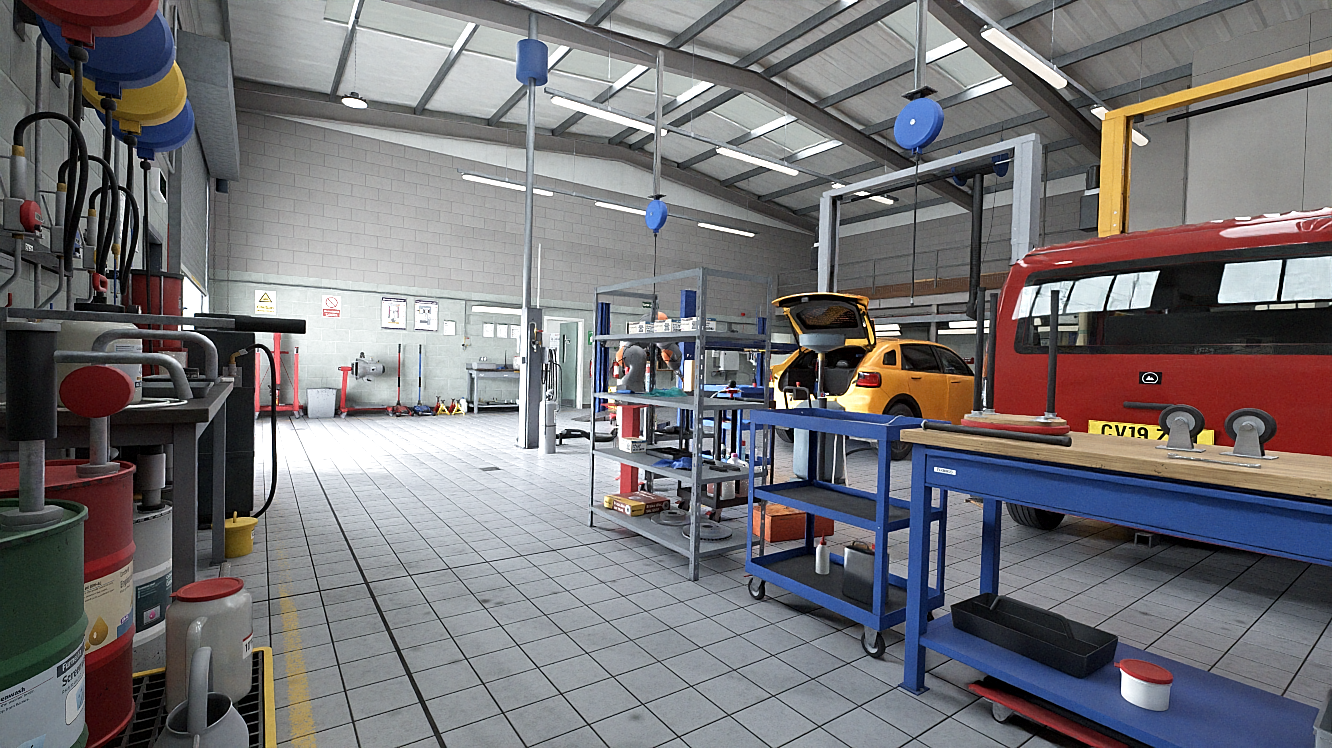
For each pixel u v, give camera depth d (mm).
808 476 2972
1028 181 7195
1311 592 3006
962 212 14949
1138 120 6371
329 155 10471
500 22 7561
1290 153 7763
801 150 13334
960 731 1775
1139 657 1858
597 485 5184
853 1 8069
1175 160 9610
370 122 10738
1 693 803
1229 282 4579
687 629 2415
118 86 2172
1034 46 8915
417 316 11417
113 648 1245
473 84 10372
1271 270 4025
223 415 2984
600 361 11783
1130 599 2857
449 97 10849
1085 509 1581
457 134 11641
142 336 1314
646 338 3428
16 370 876
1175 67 8990
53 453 2458
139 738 1276
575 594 2747
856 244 17606
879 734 1752
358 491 4702
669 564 3194
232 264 9717
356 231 10762
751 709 1864
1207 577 3199
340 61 9000
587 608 2595
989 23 5701
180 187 5453
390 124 10933
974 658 1828
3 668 803
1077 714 1704
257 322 1058
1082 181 12758
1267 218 2827
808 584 2571
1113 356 3144
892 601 2406
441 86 10376
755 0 8212
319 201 10406
